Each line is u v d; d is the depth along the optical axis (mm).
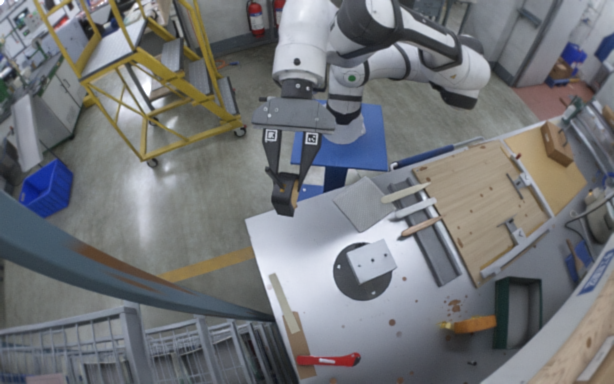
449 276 668
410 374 550
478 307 619
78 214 1717
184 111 2199
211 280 1484
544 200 730
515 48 2058
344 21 315
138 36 1148
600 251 631
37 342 1153
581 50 2303
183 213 1702
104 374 647
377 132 940
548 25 1530
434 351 574
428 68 426
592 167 854
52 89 1742
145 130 1906
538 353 225
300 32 357
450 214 752
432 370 548
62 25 2372
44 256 107
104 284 166
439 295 648
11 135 1586
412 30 320
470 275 663
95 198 1786
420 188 782
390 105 2151
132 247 1583
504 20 1862
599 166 859
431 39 339
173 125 2119
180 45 1477
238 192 1768
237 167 1867
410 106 2149
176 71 1321
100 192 1813
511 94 2337
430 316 622
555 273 632
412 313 631
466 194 784
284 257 720
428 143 1942
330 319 636
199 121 2120
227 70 2478
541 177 825
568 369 160
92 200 1778
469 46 479
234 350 731
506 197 773
